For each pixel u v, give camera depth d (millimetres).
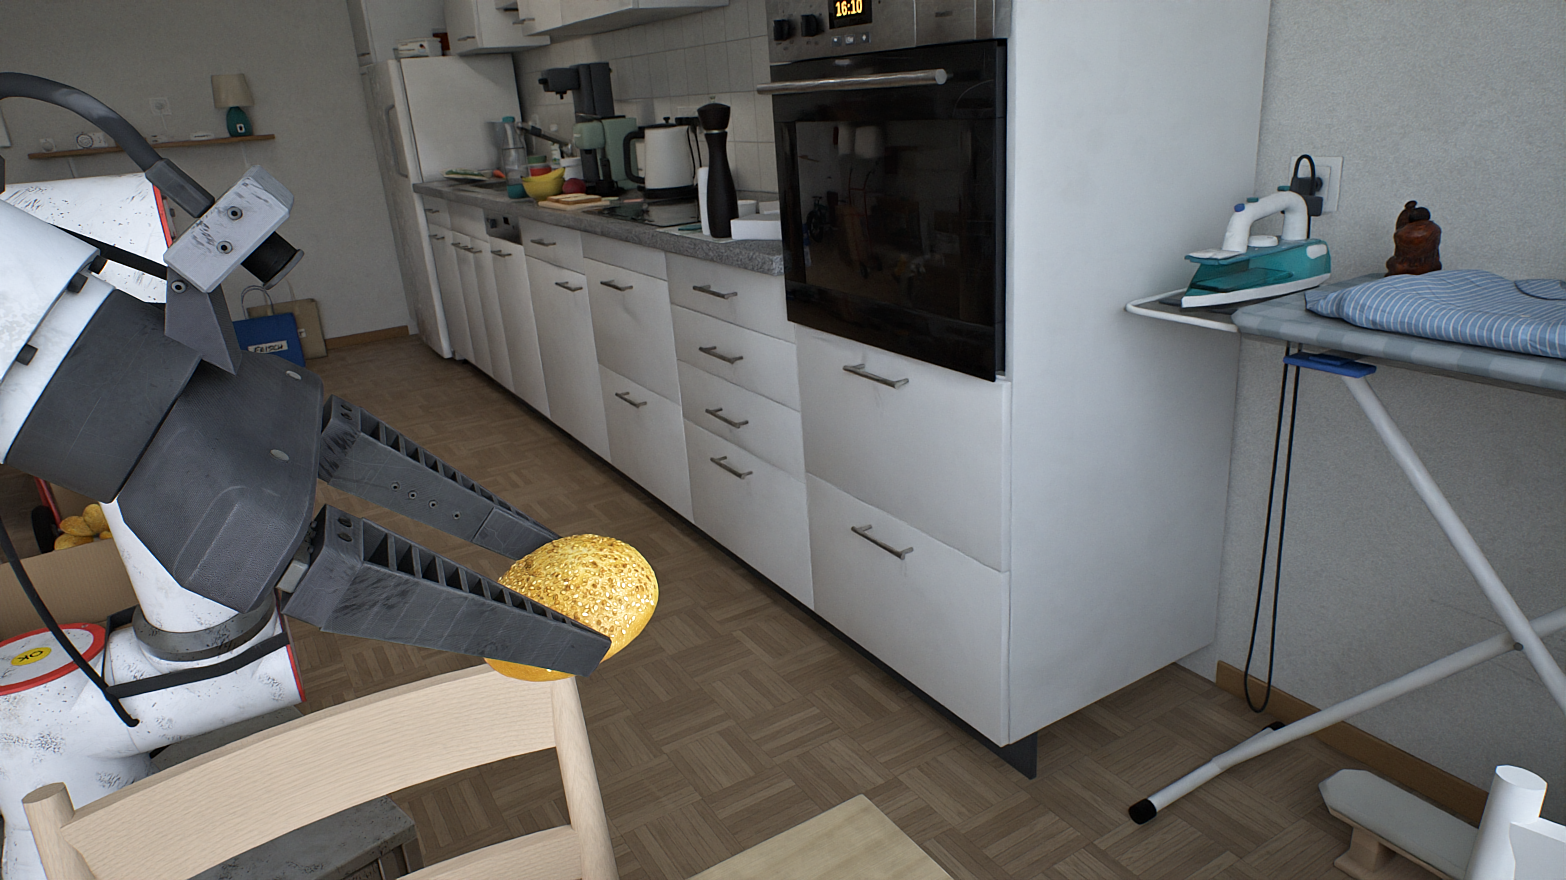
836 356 1885
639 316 2692
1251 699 1942
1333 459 1693
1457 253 1453
